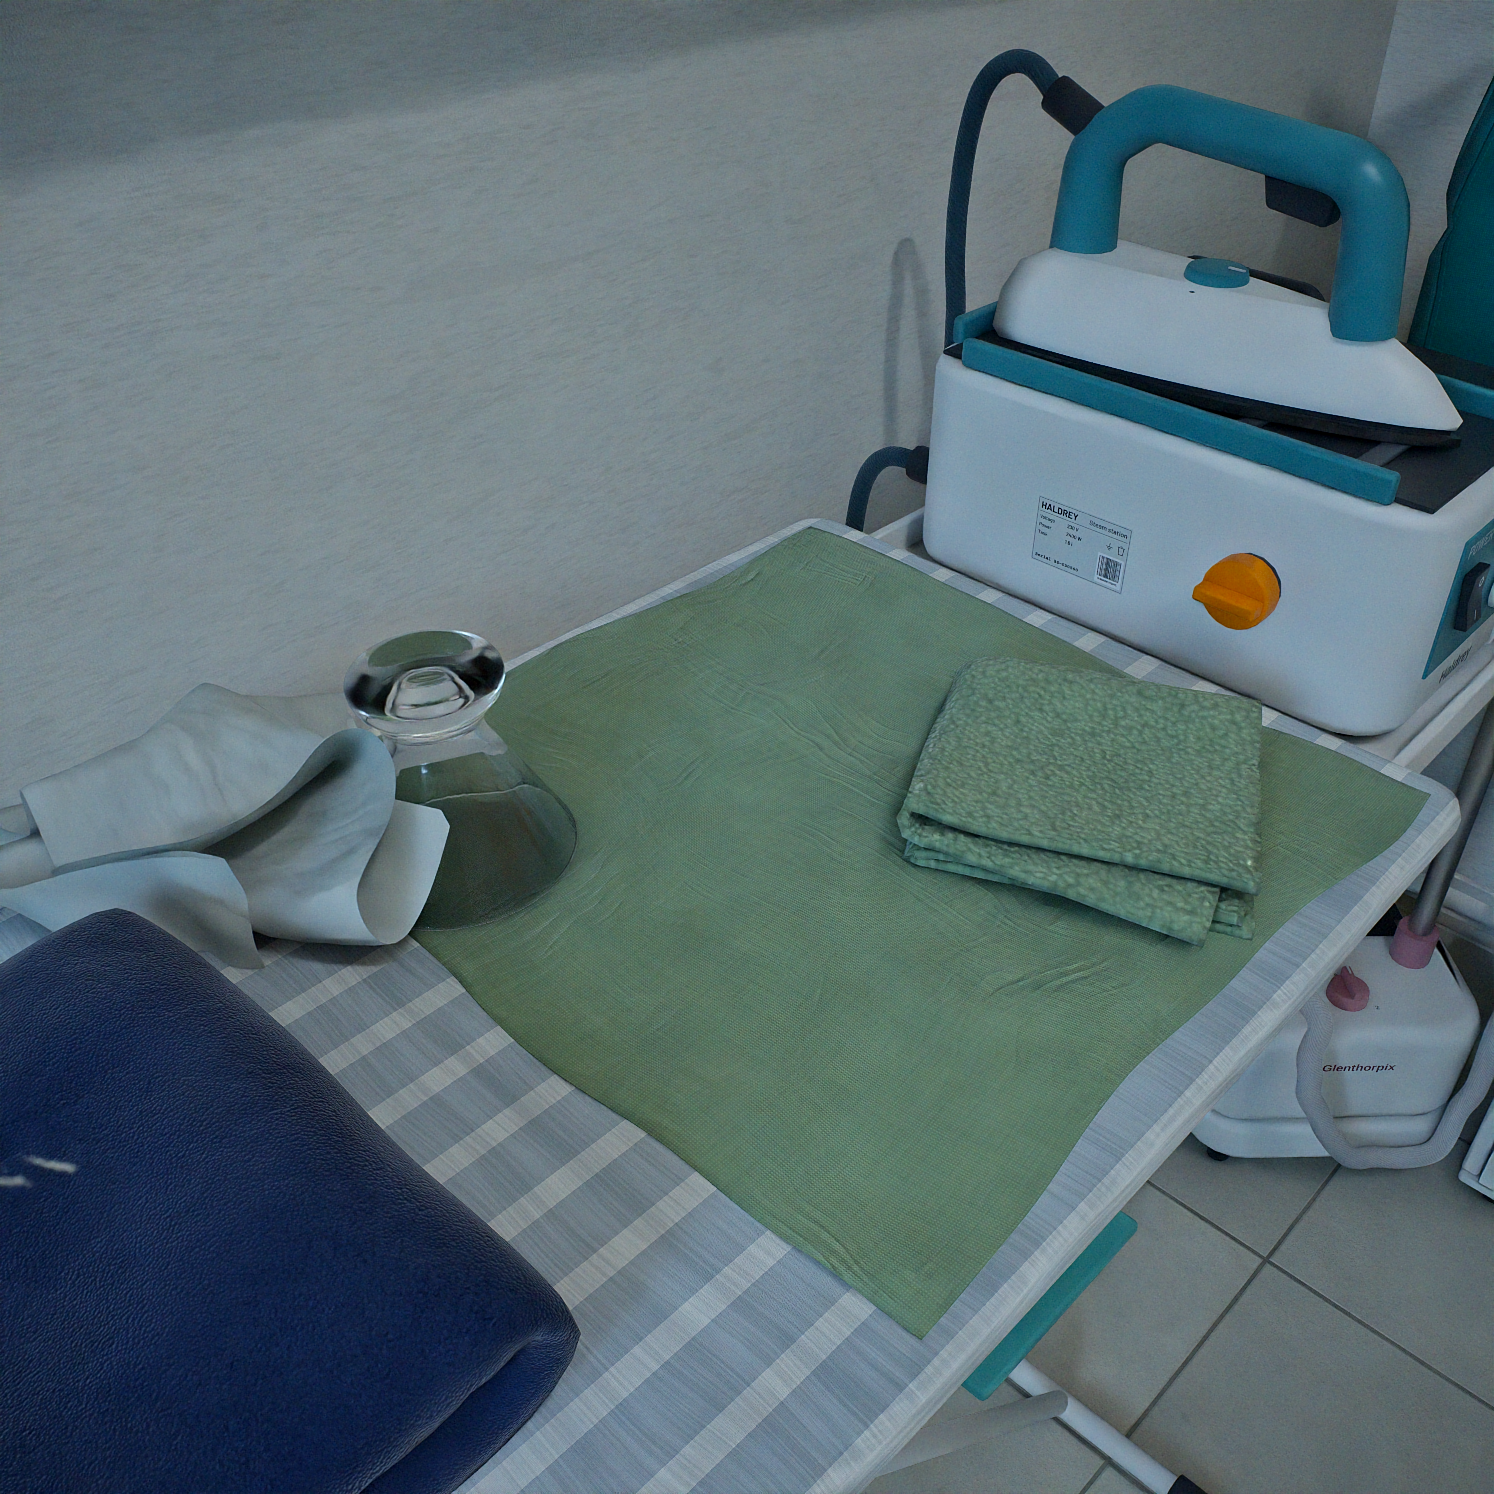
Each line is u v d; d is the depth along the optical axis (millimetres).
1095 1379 1373
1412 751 700
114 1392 363
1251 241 1320
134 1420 356
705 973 564
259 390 660
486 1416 400
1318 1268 1471
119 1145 425
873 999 553
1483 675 756
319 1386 363
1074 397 751
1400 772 672
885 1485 1290
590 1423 414
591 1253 461
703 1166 488
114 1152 423
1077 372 747
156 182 585
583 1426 414
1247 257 1328
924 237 967
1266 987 558
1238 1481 1289
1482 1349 1393
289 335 659
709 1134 498
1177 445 718
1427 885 1449
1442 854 1420
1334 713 718
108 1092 440
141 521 644
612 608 898
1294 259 1404
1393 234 664
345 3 610
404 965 568
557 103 711
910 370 1019
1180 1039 536
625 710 712
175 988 477
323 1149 419
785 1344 435
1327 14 1246
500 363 754
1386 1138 1507
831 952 574
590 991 556
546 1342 402
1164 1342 1405
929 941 579
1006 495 807
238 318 637
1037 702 666
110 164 568
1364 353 695
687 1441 410
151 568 658
